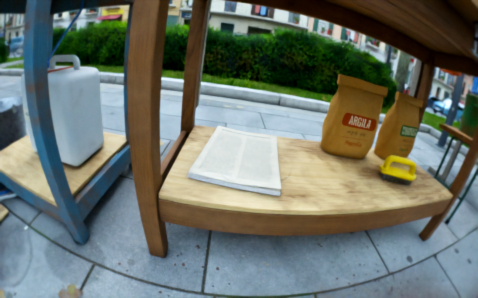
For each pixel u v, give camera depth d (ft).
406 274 1.188
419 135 7.047
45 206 1.154
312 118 6.509
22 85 1.254
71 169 1.563
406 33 1.802
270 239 1.833
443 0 0.693
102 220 1.609
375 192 1.464
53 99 1.311
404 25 1.583
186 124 2.292
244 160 1.693
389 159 1.629
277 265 1.523
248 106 6.674
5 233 0.827
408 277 1.141
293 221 1.259
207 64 9.616
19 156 1.386
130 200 2.004
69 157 1.515
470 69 1.242
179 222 1.272
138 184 1.132
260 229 1.284
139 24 0.820
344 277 1.342
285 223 1.265
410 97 1.959
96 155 1.909
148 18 0.812
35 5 0.603
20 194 1.156
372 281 1.233
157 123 1.094
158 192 1.225
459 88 4.829
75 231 1.186
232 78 9.382
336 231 1.322
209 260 1.508
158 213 1.242
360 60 9.230
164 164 1.601
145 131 1.006
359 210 1.257
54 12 1.793
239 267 1.477
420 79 2.237
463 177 1.236
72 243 1.211
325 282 1.316
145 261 1.344
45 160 0.935
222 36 9.131
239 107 6.372
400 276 1.190
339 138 2.021
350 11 1.862
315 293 1.218
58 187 1.027
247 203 1.254
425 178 1.721
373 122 1.910
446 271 0.977
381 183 1.610
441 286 0.828
